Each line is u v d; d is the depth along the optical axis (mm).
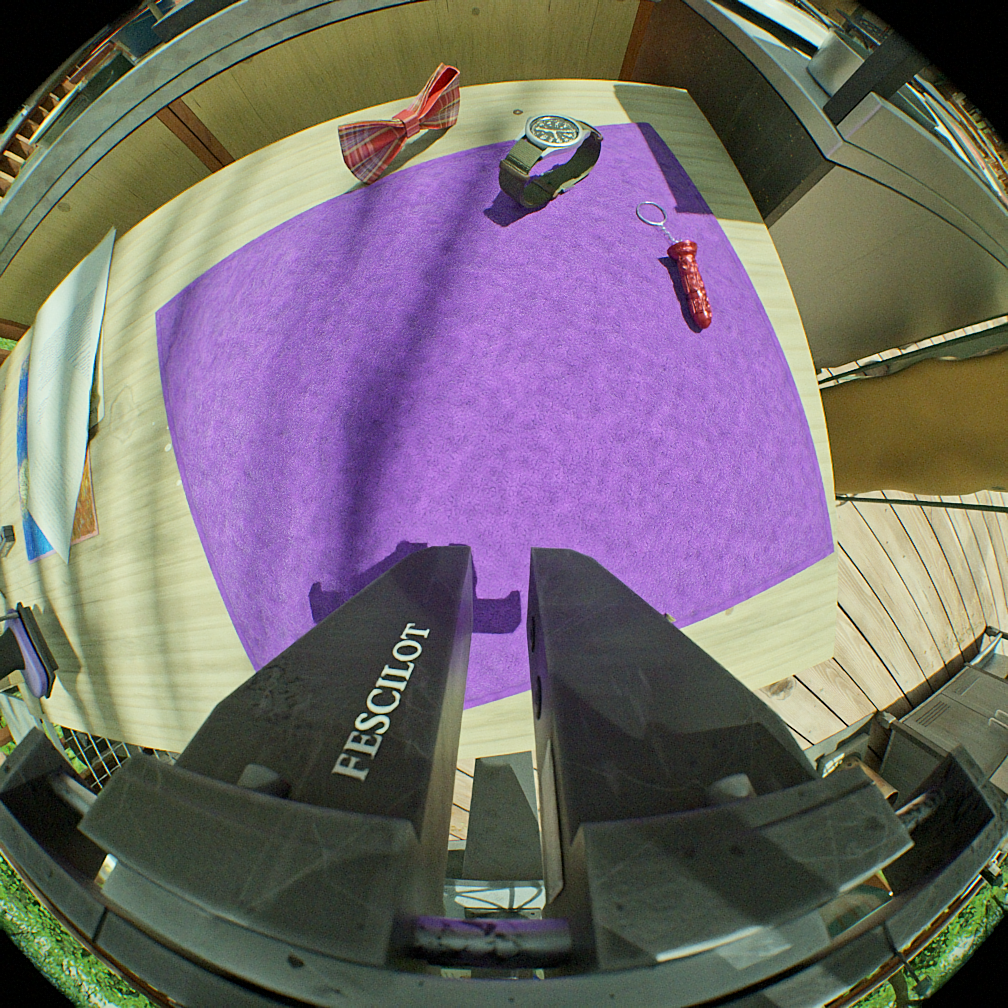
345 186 222
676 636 60
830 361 818
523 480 241
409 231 224
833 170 151
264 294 229
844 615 1045
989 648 915
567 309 228
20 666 194
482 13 155
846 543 1018
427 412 237
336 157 218
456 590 75
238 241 227
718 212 219
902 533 1008
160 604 261
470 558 92
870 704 1085
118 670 272
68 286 225
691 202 215
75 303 227
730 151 235
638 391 233
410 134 191
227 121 207
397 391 237
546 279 226
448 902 298
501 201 220
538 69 243
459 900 297
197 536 254
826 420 842
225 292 228
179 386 237
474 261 226
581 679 52
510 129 214
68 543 257
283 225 222
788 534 241
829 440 849
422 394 236
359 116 212
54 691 284
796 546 242
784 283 224
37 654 215
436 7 140
